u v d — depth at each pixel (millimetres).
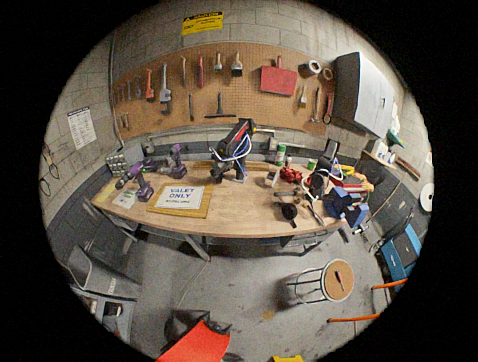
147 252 996
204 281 854
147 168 871
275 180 759
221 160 527
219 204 624
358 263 703
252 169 913
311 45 329
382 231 830
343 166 976
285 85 596
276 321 468
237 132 545
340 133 815
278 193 667
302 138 914
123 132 804
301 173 857
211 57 494
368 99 322
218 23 272
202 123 847
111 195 604
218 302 675
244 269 990
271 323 458
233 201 645
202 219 536
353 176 843
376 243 785
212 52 464
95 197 546
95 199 527
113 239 734
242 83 643
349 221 388
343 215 492
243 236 492
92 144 495
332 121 758
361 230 310
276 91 646
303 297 632
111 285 268
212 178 828
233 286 830
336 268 442
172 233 1106
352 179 791
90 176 518
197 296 704
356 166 1036
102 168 680
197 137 944
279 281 844
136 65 399
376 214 1088
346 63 273
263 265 1019
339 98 547
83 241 306
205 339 176
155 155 1042
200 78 546
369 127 463
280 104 729
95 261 296
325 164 404
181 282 802
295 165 1035
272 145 926
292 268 946
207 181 797
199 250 792
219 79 621
